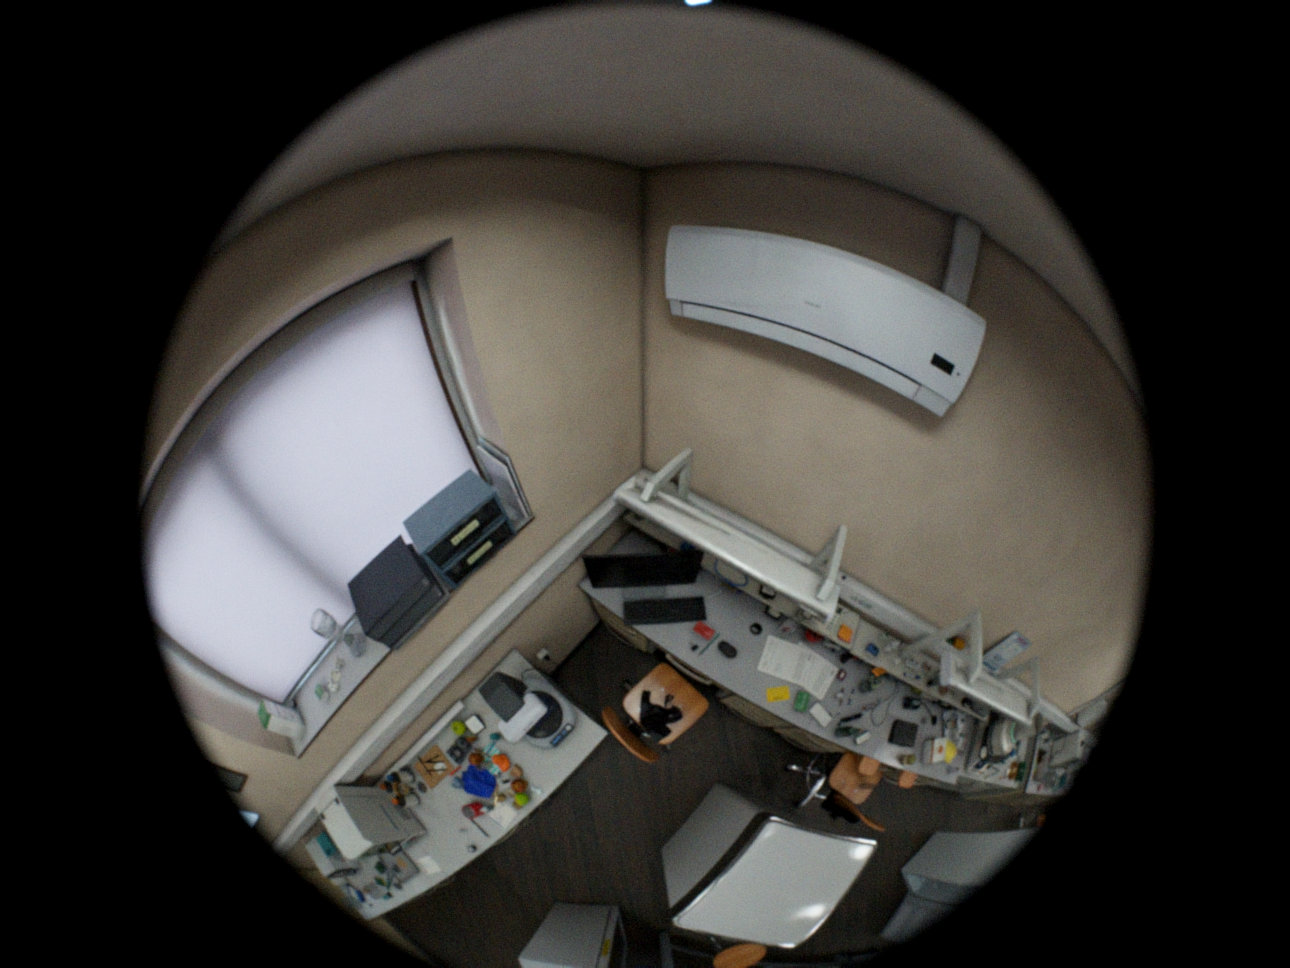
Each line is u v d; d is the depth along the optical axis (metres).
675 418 1.281
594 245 0.667
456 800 0.718
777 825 0.620
